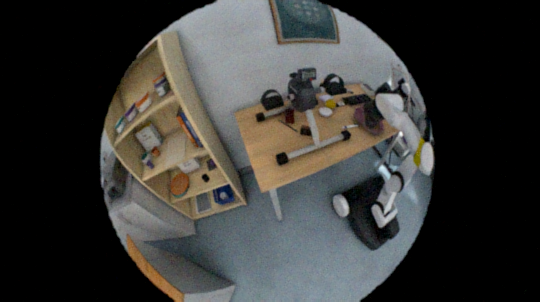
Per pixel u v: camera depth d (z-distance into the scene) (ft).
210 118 3.330
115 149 1.555
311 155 2.418
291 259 3.517
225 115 3.420
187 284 1.684
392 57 2.705
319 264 3.285
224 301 2.456
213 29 1.768
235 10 1.500
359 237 3.275
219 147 3.472
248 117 3.187
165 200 3.130
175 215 3.513
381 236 2.779
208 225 4.366
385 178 3.694
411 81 3.566
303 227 4.010
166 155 2.637
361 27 1.846
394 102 1.079
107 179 1.512
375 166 4.686
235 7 1.414
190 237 4.145
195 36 1.738
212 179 3.571
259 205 4.588
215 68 2.482
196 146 2.589
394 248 2.714
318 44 2.574
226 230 4.229
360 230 3.163
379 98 1.182
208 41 1.957
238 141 4.170
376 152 5.012
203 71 2.432
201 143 2.535
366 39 2.312
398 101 1.063
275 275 3.286
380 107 1.229
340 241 3.554
